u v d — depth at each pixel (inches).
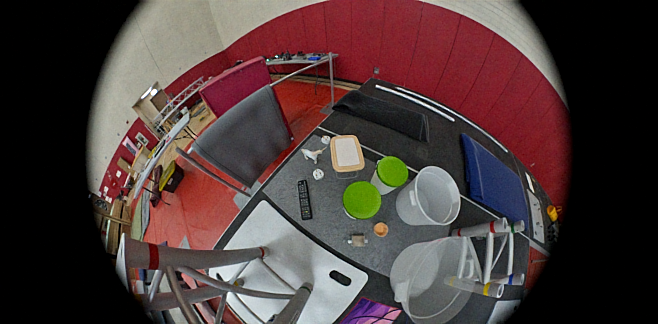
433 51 43.78
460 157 23.08
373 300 9.78
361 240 15.37
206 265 4.60
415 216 13.27
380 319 6.98
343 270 13.35
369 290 11.04
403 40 50.41
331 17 59.00
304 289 10.09
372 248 15.24
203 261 4.52
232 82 28.68
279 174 24.36
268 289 10.95
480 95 38.00
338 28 64.99
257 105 31.90
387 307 8.44
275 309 8.63
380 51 65.38
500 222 4.67
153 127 86.00
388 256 14.05
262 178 50.29
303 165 25.36
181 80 106.59
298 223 18.46
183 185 47.78
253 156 38.73
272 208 19.79
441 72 49.85
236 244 15.25
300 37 84.52
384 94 42.32
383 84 48.53
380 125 31.43
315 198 21.03
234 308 6.84
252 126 33.61
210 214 38.84
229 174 31.80
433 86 60.41
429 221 10.94
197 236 30.94
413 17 34.60
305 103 84.78
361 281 11.97
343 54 82.05
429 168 14.81
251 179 41.29
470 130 29.24
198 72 131.59
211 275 10.04
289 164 25.71
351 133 30.13
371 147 27.12
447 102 60.31
